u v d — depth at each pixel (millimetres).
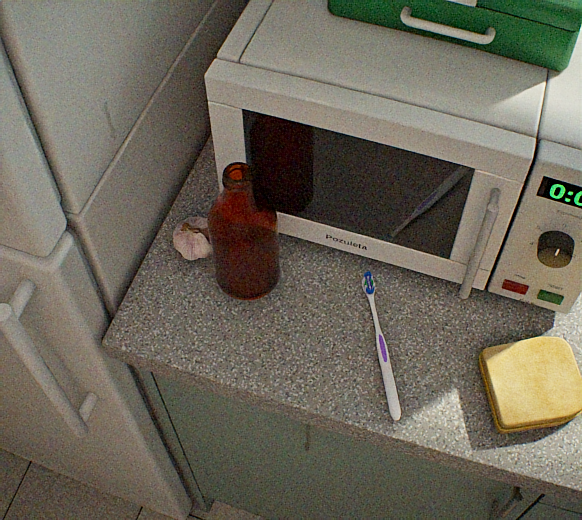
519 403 809
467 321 899
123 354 895
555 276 833
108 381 985
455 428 827
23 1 567
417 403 844
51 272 759
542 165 702
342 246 930
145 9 780
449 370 865
